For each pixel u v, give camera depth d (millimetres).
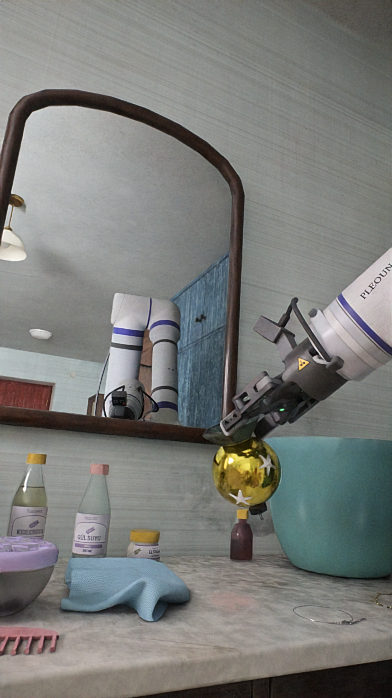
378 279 502
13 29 1015
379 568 786
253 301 1143
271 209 1239
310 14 1511
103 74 1096
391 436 1249
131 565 670
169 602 559
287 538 839
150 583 519
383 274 499
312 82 1437
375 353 513
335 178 1382
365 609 600
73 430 861
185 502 950
